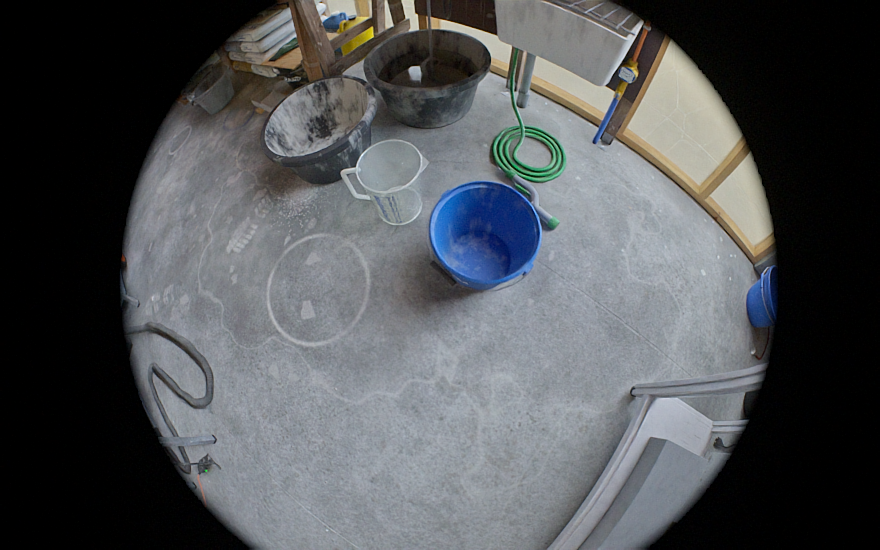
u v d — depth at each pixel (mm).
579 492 880
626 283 1089
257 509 841
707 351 1002
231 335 1043
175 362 1002
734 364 974
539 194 1192
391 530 851
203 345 1028
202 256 1140
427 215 1167
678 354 1006
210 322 1056
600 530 670
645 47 711
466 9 1023
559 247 1129
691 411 812
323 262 1121
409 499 889
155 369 950
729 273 1097
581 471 903
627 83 888
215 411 954
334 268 1114
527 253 937
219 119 1405
